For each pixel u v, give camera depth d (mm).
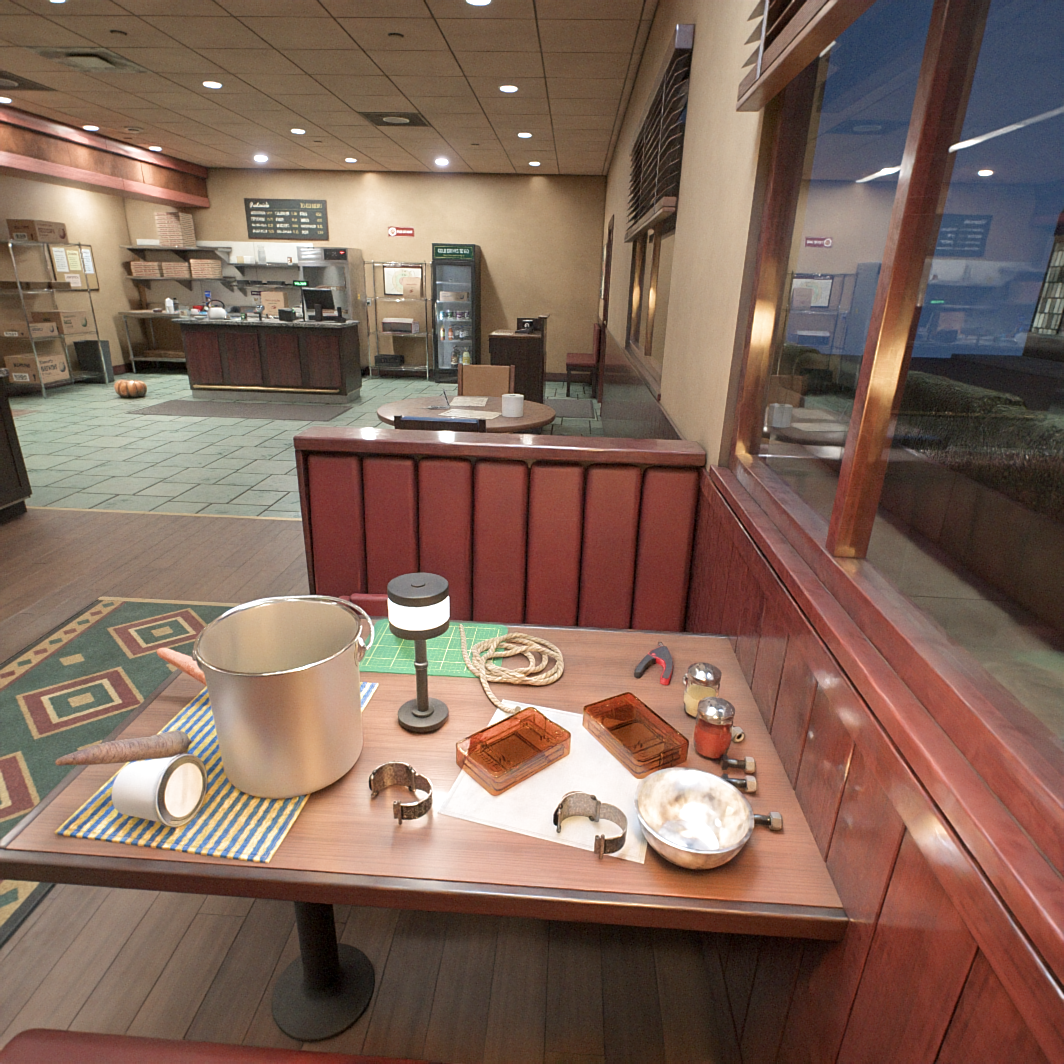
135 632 2946
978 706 669
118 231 10065
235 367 8294
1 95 6056
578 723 1199
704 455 1838
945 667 737
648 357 3783
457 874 889
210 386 8313
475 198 9840
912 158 843
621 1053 1391
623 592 1981
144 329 10786
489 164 8989
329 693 970
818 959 927
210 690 958
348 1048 1386
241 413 7606
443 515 1946
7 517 4225
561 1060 1376
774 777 1081
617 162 7071
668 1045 1408
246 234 10209
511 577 1988
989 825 585
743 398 1606
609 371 6635
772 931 852
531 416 3912
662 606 1986
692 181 2305
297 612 1120
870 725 792
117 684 2573
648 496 1898
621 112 6064
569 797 969
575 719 1210
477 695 1273
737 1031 1292
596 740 1156
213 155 8876
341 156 8693
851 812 847
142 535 4041
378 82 5337
